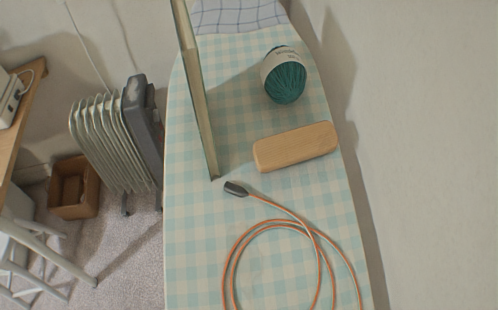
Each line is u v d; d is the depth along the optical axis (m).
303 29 0.812
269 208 0.458
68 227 1.325
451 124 0.244
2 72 0.662
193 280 0.409
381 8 0.361
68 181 1.378
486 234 0.194
